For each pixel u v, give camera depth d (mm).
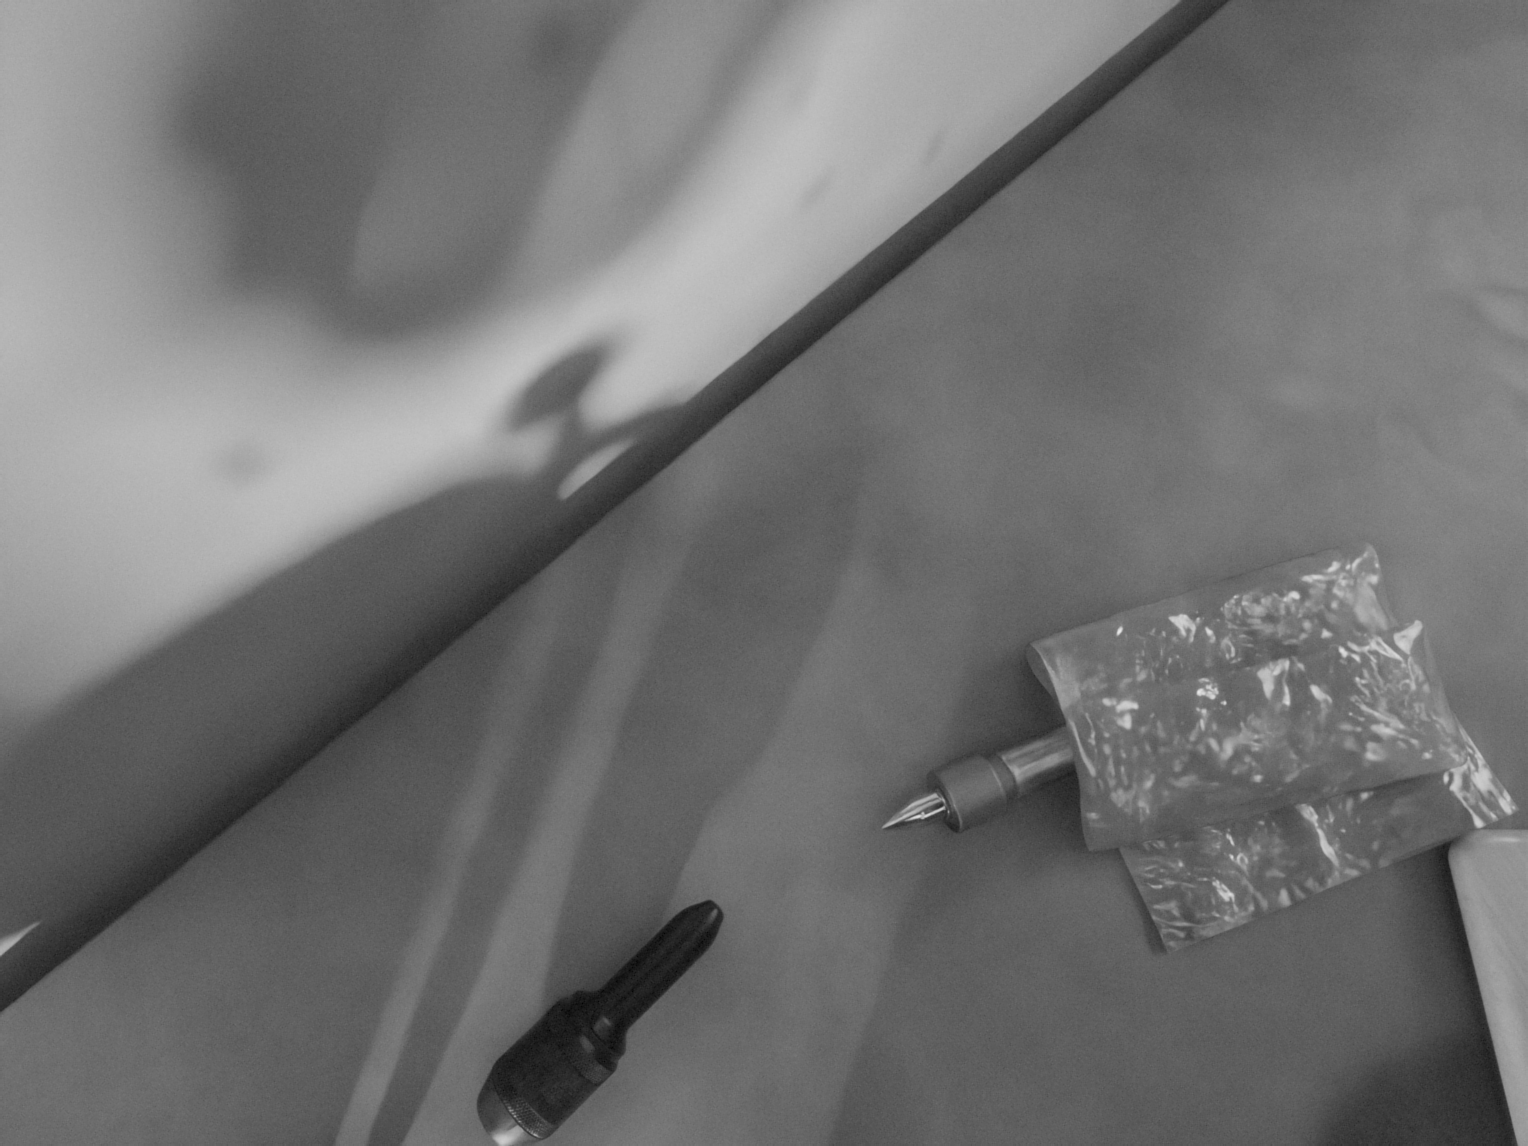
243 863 336
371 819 341
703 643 361
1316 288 411
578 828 338
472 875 333
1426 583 364
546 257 257
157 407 200
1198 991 316
